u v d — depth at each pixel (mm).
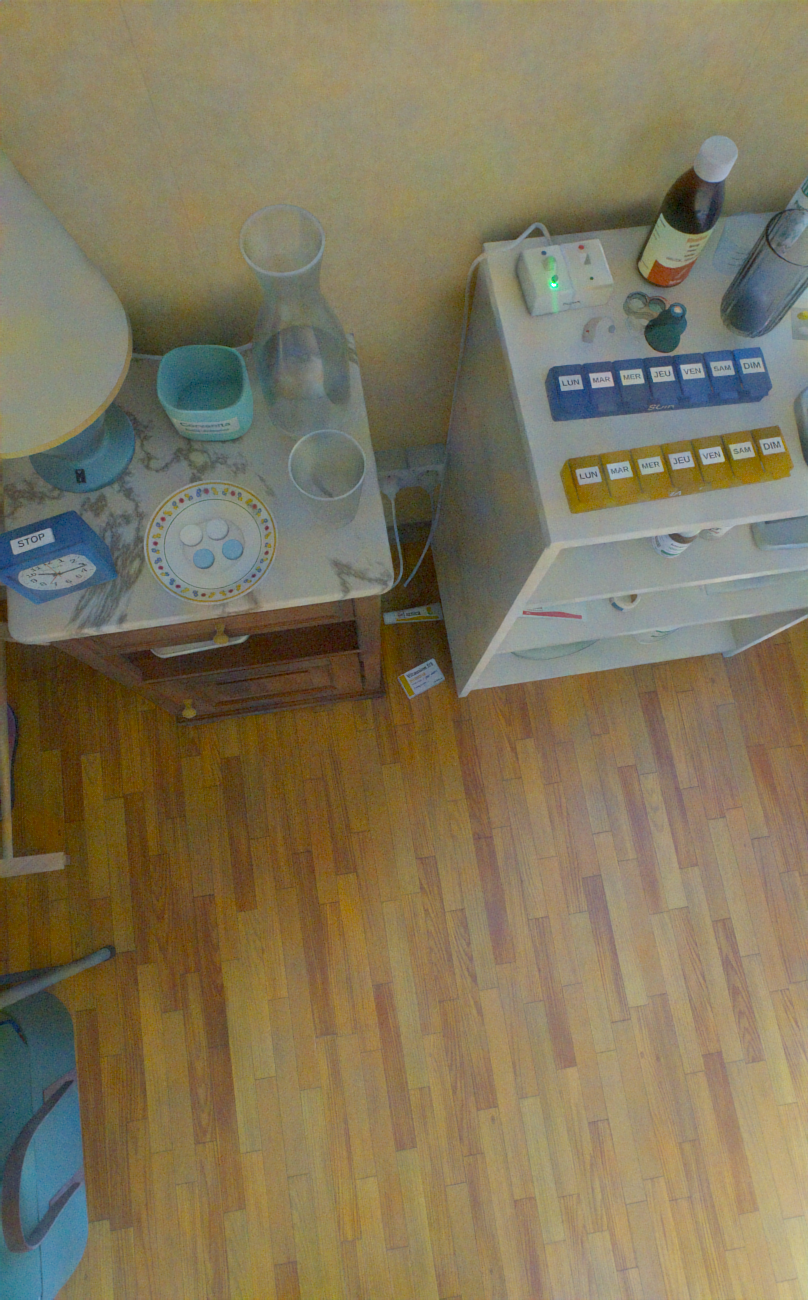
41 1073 1139
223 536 751
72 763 1395
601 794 1403
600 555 896
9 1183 943
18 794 1379
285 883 1352
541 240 740
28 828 1364
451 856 1370
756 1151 1262
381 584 754
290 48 546
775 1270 1220
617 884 1364
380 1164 1245
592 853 1377
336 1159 1246
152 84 556
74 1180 1179
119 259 710
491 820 1387
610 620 1118
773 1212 1241
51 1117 1147
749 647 1480
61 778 1387
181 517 755
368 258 759
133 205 655
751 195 755
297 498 775
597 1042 1298
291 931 1332
